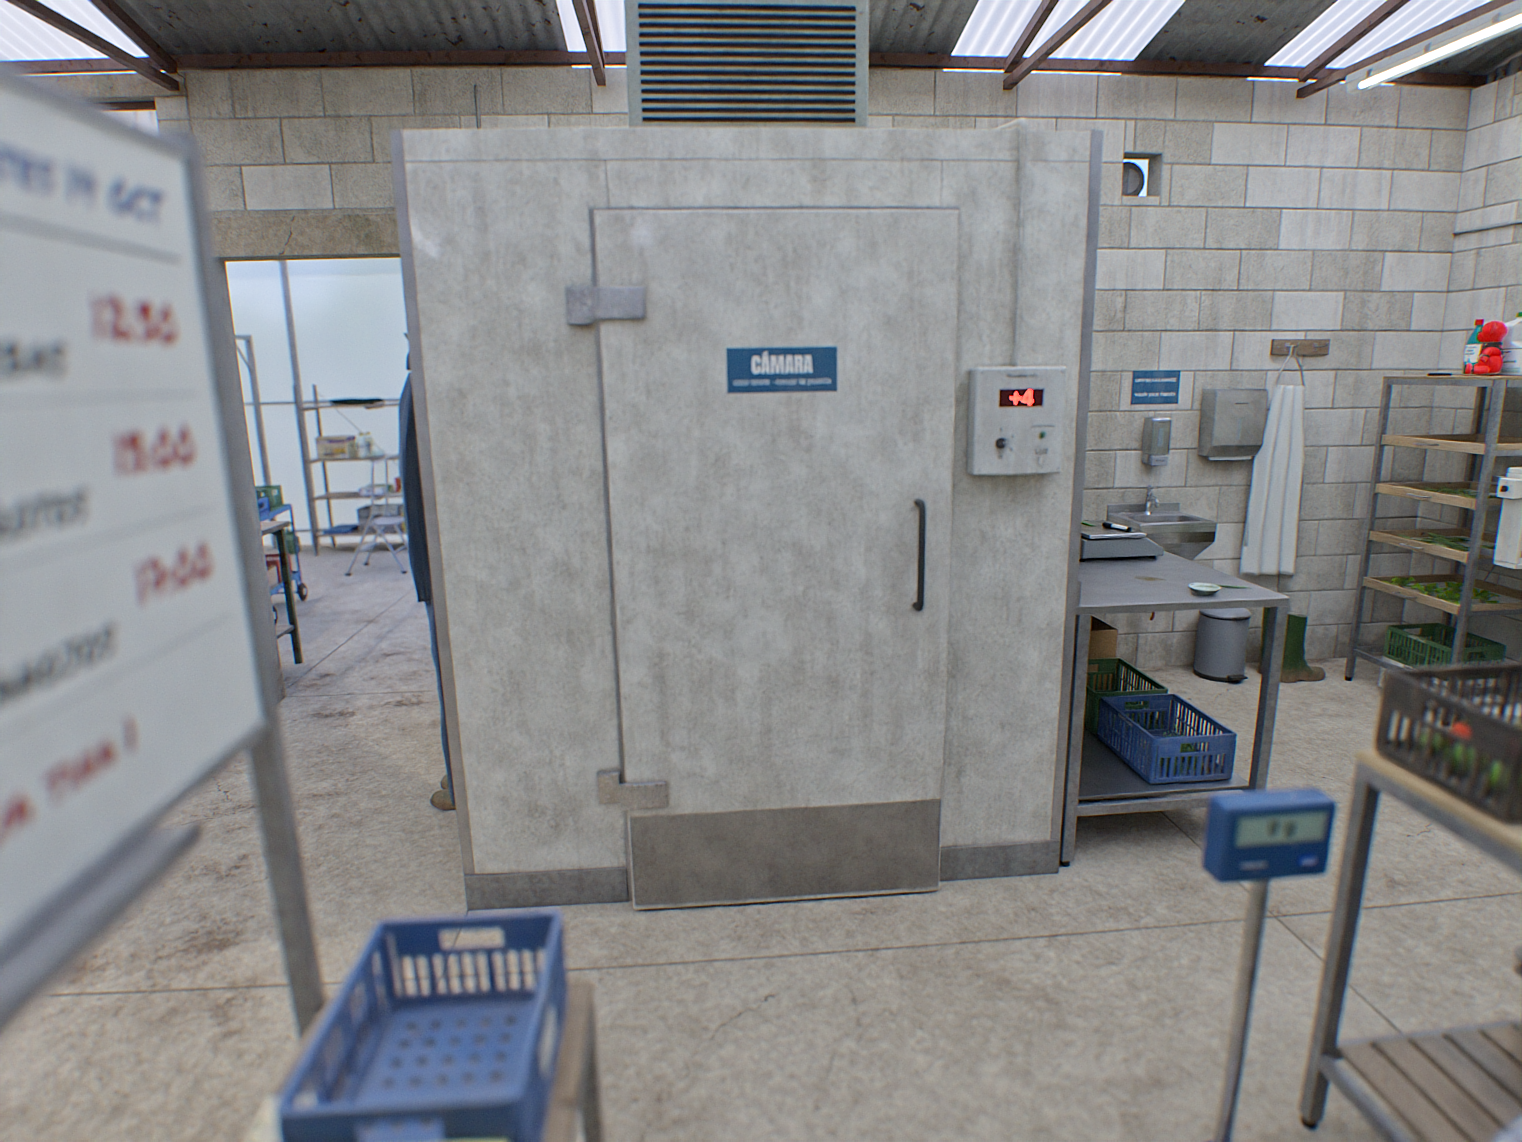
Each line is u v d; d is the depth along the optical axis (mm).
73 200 933
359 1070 1288
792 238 2288
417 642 5536
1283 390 4454
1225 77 4354
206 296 1195
